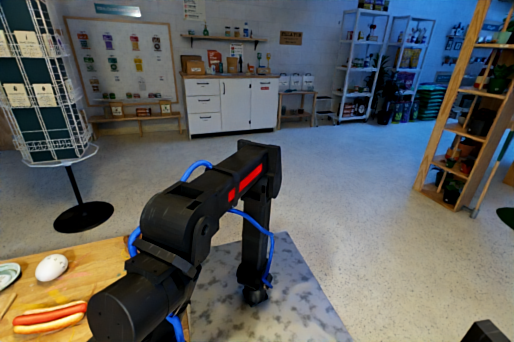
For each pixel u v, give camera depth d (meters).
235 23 3.692
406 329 1.305
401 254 1.783
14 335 0.509
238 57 3.909
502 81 1.868
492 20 5.691
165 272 0.252
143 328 0.224
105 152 3.123
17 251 1.656
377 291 1.502
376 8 3.973
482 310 1.421
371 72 5.013
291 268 0.777
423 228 2.055
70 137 1.625
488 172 3.085
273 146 0.468
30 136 1.542
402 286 1.542
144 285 0.241
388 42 4.710
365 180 2.759
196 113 3.480
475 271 1.673
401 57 4.543
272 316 0.637
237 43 3.816
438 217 2.201
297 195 2.423
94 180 2.509
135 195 2.302
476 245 1.900
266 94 3.751
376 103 4.966
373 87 4.593
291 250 0.845
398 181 2.771
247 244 0.566
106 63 3.283
